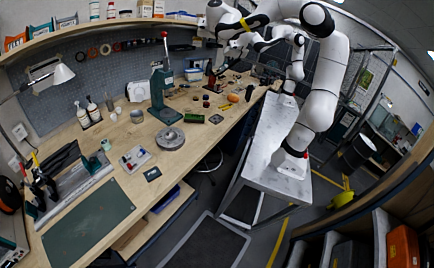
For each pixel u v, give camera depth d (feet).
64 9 0.711
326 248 1.544
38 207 0.495
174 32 2.978
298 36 2.422
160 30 2.612
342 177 5.235
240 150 6.066
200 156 1.898
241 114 2.909
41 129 1.156
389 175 0.964
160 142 1.805
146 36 2.415
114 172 1.396
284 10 1.020
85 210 0.901
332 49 0.863
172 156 1.788
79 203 0.924
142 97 2.476
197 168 4.712
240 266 2.467
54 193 0.768
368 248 0.851
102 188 1.179
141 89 2.551
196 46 3.968
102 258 1.479
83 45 1.377
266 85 4.910
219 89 3.727
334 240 1.643
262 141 2.397
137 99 2.445
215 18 1.611
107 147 1.581
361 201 1.423
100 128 1.921
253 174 1.810
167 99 2.977
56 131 1.524
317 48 6.765
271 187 1.663
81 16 1.061
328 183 4.925
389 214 0.778
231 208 3.933
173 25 2.891
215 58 5.244
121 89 2.593
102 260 1.470
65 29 0.696
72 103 1.664
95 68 1.821
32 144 1.024
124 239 1.893
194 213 3.650
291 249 2.786
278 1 0.972
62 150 1.288
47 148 1.229
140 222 2.300
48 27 0.493
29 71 0.651
